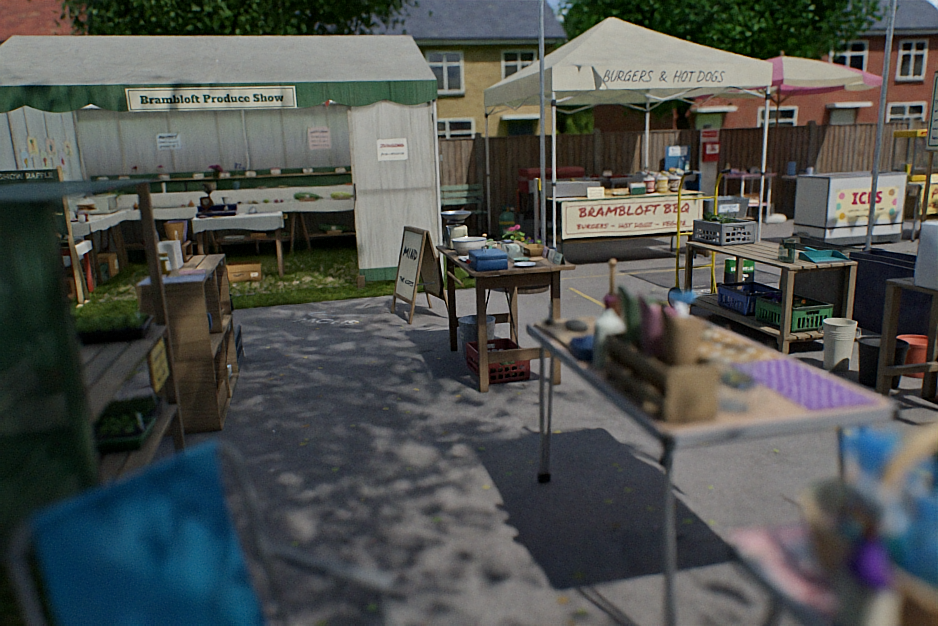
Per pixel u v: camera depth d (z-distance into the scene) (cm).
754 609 222.1
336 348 527.8
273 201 983.9
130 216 930.0
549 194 844.2
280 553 160.9
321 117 1006.9
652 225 828.7
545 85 786.4
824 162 1214.1
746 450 333.2
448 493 302.2
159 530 145.8
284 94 685.5
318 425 381.8
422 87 713.0
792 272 453.9
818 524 119.2
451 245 480.7
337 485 313.1
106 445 280.5
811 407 194.1
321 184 1017.7
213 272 406.7
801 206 925.6
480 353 416.7
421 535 270.5
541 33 733.6
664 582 197.2
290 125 1000.7
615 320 230.1
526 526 274.1
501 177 1100.2
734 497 290.6
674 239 1023.1
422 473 321.5
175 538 148.4
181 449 339.5
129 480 139.7
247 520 286.3
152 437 295.5
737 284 556.3
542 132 756.8
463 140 1075.2
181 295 359.4
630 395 206.5
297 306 674.4
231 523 159.0
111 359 272.8
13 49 731.0
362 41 825.9
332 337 559.0
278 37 819.5
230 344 467.3
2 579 253.0
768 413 192.0
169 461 147.0
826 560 124.4
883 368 379.5
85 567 133.4
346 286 763.2
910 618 103.9
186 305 361.0
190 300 360.9
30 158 783.5
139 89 658.2
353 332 571.8
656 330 196.8
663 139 1143.8
